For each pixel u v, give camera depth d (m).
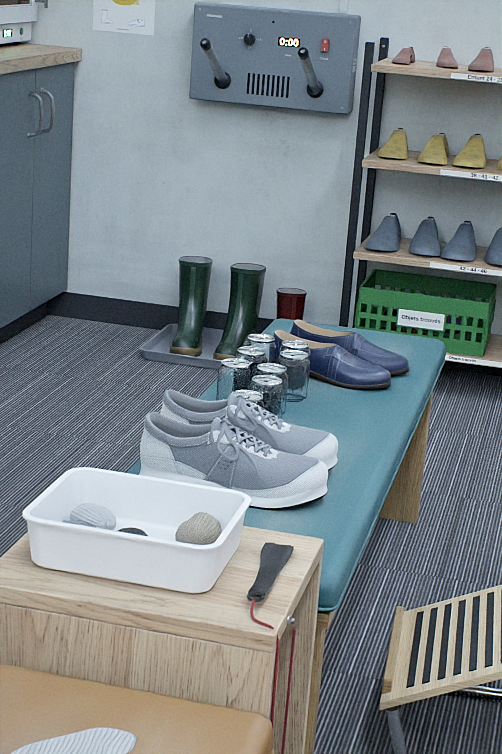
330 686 2.607
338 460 2.456
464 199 4.498
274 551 1.880
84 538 1.752
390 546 3.239
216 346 4.700
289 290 4.625
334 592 2.009
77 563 1.768
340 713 2.518
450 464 3.789
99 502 1.939
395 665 2.381
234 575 1.807
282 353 2.748
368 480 2.375
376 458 2.480
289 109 4.554
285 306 4.538
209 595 1.747
